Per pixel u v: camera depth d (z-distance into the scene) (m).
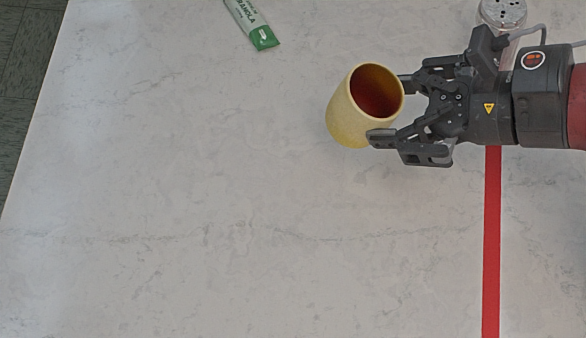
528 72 0.649
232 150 0.869
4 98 1.757
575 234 0.856
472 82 0.703
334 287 0.808
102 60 0.907
